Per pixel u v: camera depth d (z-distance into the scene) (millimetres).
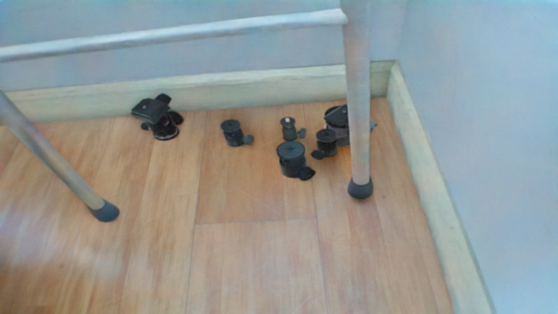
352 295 615
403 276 627
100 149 871
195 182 788
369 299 608
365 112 516
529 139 372
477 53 459
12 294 661
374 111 875
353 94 484
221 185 778
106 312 629
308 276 641
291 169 745
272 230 703
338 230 691
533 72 352
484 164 476
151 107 798
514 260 425
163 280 657
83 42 390
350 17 381
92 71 830
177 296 637
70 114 924
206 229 715
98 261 690
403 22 744
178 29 388
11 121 480
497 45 410
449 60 547
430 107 655
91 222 746
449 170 600
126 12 710
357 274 636
